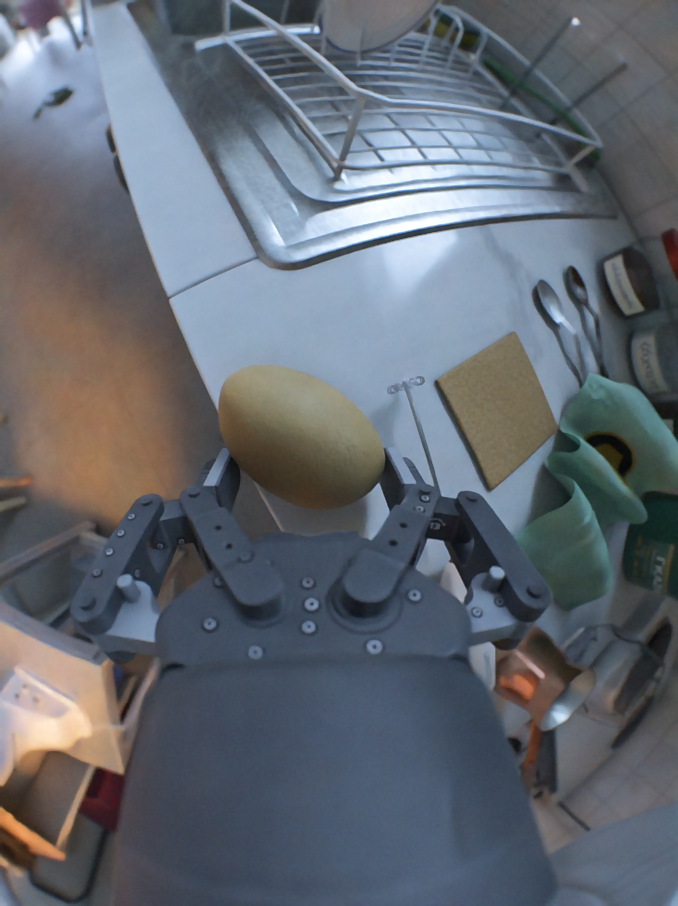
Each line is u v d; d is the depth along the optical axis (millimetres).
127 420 928
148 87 117
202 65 126
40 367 824
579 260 215
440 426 186
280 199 154
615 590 250
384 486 153
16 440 812
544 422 201
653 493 242
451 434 188
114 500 929
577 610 233
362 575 71
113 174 801
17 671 298
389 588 67
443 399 186
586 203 218
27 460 830
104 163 776
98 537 816
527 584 75
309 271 164
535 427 199
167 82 118
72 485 886
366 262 171
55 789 320
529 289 199
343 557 87
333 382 171
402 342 178
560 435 211
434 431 185
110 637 60
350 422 124
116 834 387
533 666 174
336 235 163
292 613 69
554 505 213
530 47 139
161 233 143
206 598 70
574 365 212
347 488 132
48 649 328
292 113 152
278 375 119
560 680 149
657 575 200
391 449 152
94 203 801
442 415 186
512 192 192
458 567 110
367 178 171
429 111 179
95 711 347
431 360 183
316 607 71
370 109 167
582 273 215
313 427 117
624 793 216
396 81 169
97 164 767
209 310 154
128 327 905
